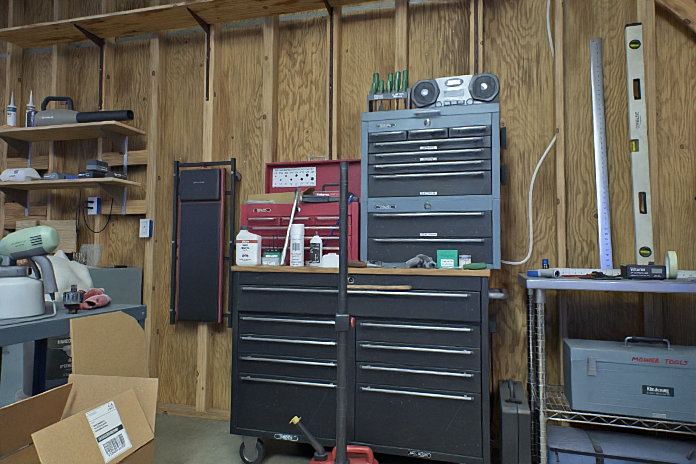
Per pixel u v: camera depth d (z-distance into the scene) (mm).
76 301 1545
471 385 1923
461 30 2629
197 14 2839
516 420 1879
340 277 1224
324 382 2093
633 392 1839
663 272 1860
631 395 1841
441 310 1950
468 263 2001
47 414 1320
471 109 2129
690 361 1791
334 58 2731
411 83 2690
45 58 3438
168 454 2345
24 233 1496
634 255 2338
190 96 3089
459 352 1908
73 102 3348
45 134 3087
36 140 3260
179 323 3020
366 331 2054
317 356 2109
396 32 2638
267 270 2186
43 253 1516
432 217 2151
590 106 2428
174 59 3138
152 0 3101
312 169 2701
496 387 2479
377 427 2018
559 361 2332
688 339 2258
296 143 2865
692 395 1784
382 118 2241
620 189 2370
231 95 3006
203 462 2258
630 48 2277
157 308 3037
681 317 2270
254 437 2205
